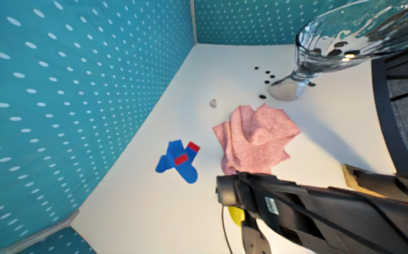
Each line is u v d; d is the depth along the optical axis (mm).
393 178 335
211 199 404
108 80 397
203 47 870
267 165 411
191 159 463
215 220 379
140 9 441
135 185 472
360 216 128
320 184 387
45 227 416
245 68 687
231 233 361
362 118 462
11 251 368
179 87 710
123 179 492
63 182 396
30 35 274
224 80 671
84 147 402
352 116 469
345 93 513
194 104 623
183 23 698
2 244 363
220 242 358
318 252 132
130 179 487
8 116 280
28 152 316
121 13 390
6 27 258
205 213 390
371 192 367
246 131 464
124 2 393
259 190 171
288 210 148
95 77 365
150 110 642
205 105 607
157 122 607
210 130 531
